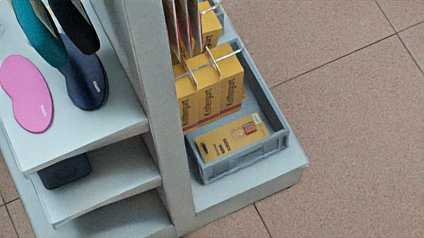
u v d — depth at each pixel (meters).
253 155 2.488
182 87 2.056
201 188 2.502
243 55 2.530
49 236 2.463
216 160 2.404
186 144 2.533
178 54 1.965
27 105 1.919
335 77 2.771
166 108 1.903
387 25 2.838
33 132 1.896
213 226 2.592
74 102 1.915
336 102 2.736
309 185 2.631
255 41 2.834
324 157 2.665
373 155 2.661
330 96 2.745
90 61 1.939
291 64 2.795
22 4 1.730
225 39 2.691
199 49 2.162
